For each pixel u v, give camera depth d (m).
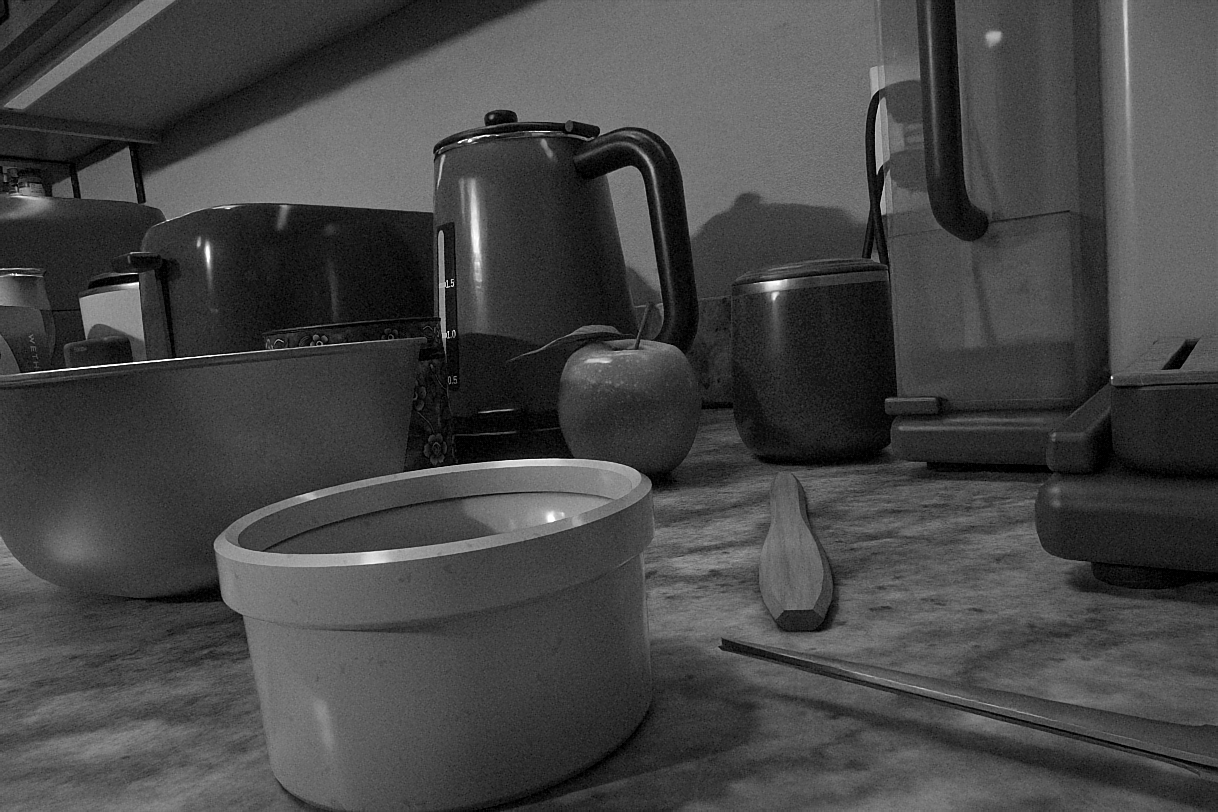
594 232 0.542
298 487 0.279
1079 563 0.238
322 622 0.133
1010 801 0.131
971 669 0.178
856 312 0.412
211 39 0.983
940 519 0.300
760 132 0.702
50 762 0.177
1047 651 0.183
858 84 0.645
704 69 0.725
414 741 0.138
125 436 0.249
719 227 0.739
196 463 0.258
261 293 0.549
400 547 0.209
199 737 0.182
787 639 0.204
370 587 0.131
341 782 0.142
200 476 0.260
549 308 0.522
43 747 0.185
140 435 0.250
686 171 0.752
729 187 0.727
